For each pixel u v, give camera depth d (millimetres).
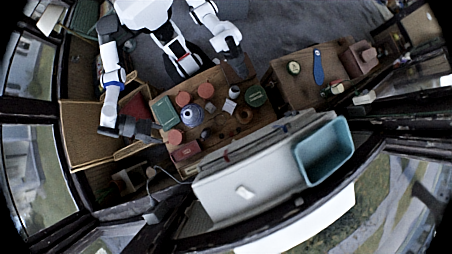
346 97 666
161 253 280
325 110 671
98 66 1145
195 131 858
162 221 428
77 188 693
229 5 1307
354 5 1567
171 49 890
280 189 361
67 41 792
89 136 807
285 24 1591
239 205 362
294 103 750
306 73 750
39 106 452
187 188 677
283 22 1592
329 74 747
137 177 1382
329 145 357
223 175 366
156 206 483
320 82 741
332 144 357
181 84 862
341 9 1574
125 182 1148
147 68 1617
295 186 360
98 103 971
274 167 362
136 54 1622
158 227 387
